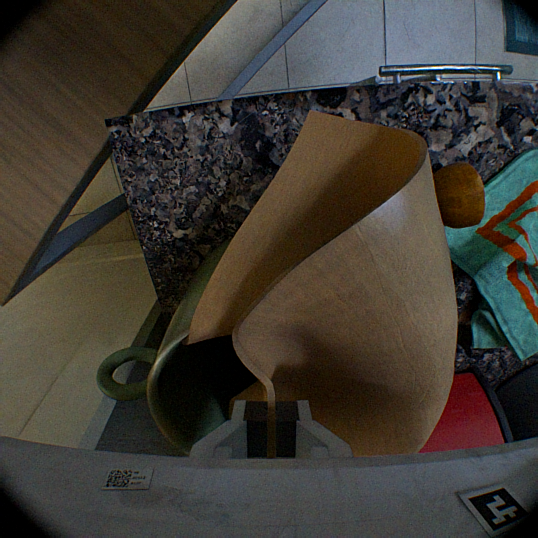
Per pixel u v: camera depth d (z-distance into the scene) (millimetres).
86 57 273
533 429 328
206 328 144
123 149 253
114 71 281
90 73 280
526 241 249
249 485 76
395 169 166
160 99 998
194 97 1000
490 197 274
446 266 130
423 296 122
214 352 282
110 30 264
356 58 960
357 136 178
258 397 171
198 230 287
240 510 69
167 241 291
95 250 1154
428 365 132
